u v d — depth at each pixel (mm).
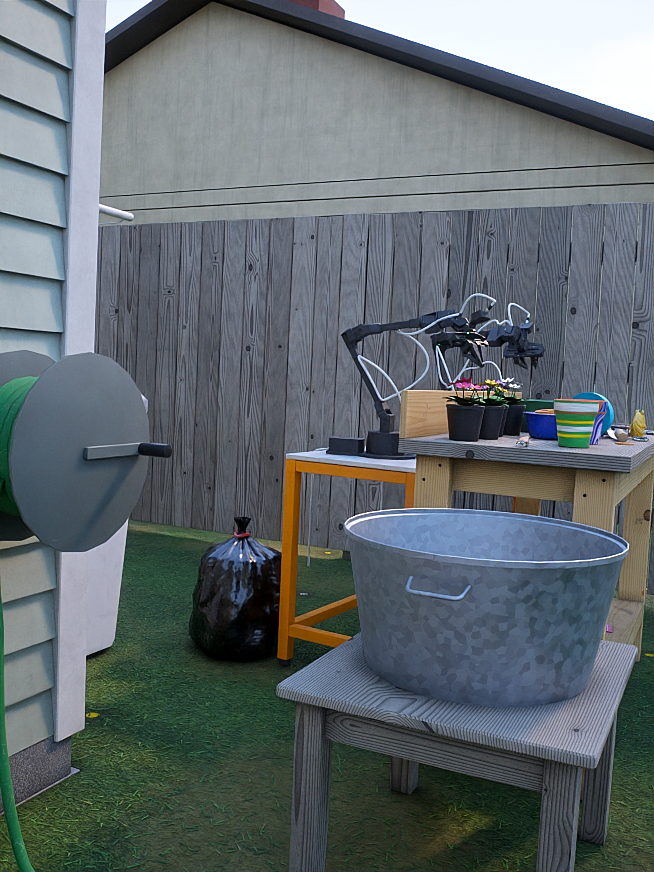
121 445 1654
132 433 1698
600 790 1759
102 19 1870
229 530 4742
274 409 4585
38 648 1859
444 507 2076
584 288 3852
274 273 4553
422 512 1865
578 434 2028
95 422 1596
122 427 1668
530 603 1373
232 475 4719
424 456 2093
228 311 4689
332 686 1479
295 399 4527
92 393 1583
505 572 1357
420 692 1457
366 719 1448
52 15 1760
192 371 4809
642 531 2954
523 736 1302
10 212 1687
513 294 3996
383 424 2773
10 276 1715
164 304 4877
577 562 1374
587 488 1925
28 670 1830
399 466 2526
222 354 4717
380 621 1497
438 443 2040
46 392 1475
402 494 4281
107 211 3786
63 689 1913
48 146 1773
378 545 1453
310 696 1442
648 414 3753
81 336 1888
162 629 3100
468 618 1386
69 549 1556
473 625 1387
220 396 4734
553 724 1353
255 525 4666
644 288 3739
